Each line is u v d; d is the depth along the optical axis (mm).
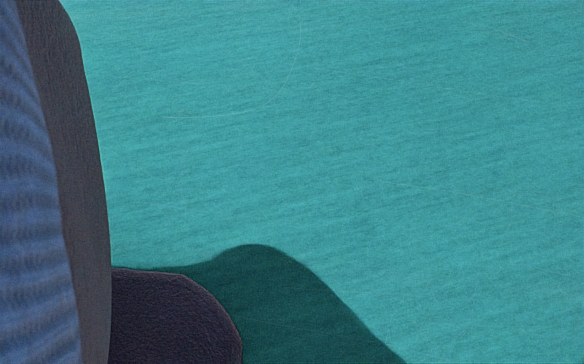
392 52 307
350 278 222
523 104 285
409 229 237
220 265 224
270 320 210
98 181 119
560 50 312
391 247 231
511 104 284
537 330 211
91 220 98
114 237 230
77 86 111
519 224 240
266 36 312
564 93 291
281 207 242
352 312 213
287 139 266
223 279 220
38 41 85
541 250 232
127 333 199
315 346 205
